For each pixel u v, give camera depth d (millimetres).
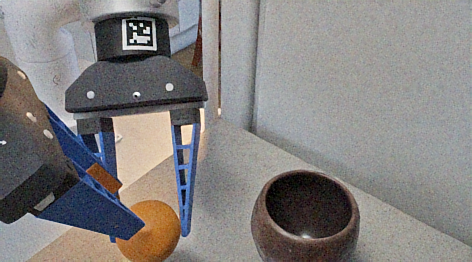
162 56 365
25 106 246
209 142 567
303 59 514
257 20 540
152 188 507
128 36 357
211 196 501
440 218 504
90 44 1922
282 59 532
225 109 638
